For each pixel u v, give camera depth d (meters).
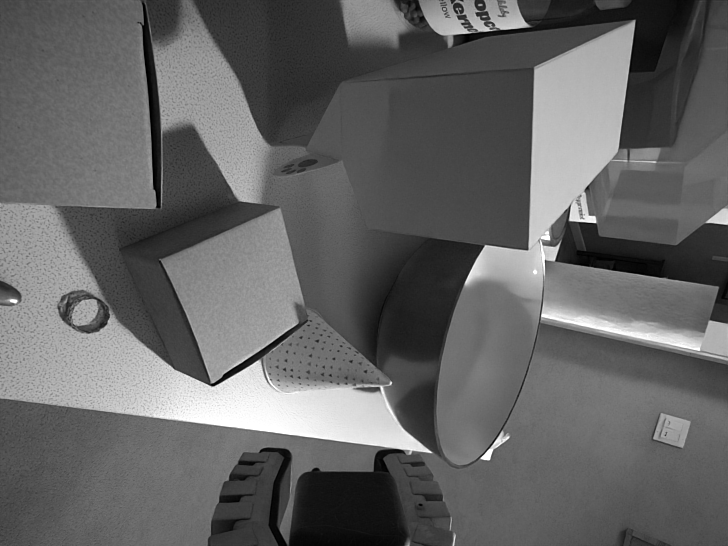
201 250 0.247
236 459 1.580
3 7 0.162
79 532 1.197
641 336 0.713
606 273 0.727
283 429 0.395
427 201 0.233
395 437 0.563
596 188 0.421
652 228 0.455
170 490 1.393
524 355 0.569
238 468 0.174
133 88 0.202
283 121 0.317
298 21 0.307
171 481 1.388
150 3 0.234
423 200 0.234
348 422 0.472
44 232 0.221
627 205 0.431
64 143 0.185
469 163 0.209
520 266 0.525
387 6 0.371
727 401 1.895
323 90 0.339
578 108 0.226
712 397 1.922
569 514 2.074
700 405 1.935
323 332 0.358
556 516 2.097
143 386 0.282
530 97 0.180
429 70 0.210
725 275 4.125
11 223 0.210
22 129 0.174
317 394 0.420
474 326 0.581
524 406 2.271
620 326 0.715
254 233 0.273
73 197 0.192
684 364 1.994
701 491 1.870
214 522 0.143
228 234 0.259
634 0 0.402
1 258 0.211
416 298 0.383
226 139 0.286
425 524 0.151
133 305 0.265
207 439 1.458
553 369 2.245
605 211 0.454
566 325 2.143
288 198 0.337
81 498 1.179
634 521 1.954
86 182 0.195
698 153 0.353
